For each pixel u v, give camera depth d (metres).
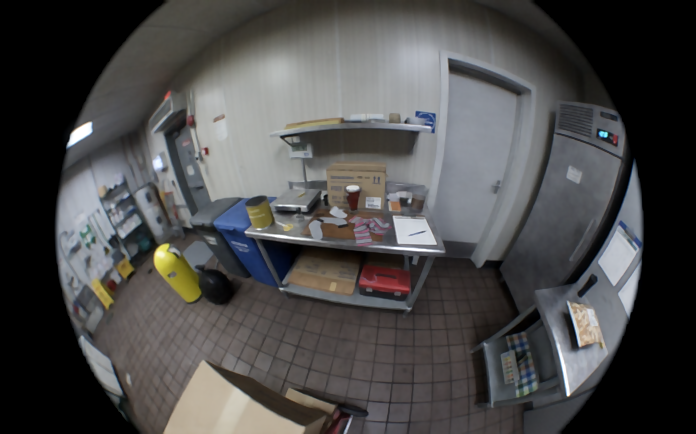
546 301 0.388
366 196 1.082
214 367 0.252
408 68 0.774
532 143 0.757
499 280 1.444
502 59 0.458
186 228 2.522
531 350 0.555
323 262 1.596
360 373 0.930
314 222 1.013
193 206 2.209
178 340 0.882
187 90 0.927
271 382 0.826
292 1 0.432
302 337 1.178
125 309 0.803
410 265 1.805
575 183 0.411
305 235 0.913
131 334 0.598
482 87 0.769
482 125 0.970
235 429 0.123
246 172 1.520
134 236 1.693
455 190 1.385
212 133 1.280
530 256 0.931
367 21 0.571
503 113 0.828
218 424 0.116
